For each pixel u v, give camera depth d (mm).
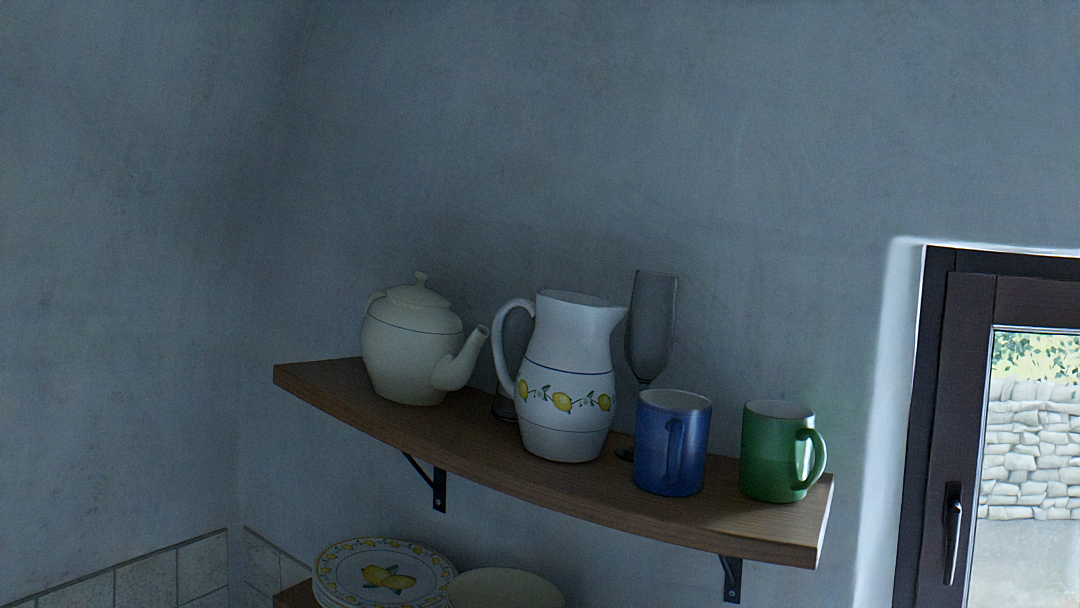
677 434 523
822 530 525
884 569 780
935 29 882
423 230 722
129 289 406
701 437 565
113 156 401
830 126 829
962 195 815
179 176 512
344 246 693
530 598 538
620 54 830
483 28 818
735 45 849
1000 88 864
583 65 820
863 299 764
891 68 861
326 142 733
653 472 528
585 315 589
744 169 801
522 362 566
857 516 682
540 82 806
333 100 753
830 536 668
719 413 702
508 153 772
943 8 892
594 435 561
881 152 824
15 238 259
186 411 465
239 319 603
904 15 884
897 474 843
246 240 638
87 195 359
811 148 818
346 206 710
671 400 616
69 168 336
